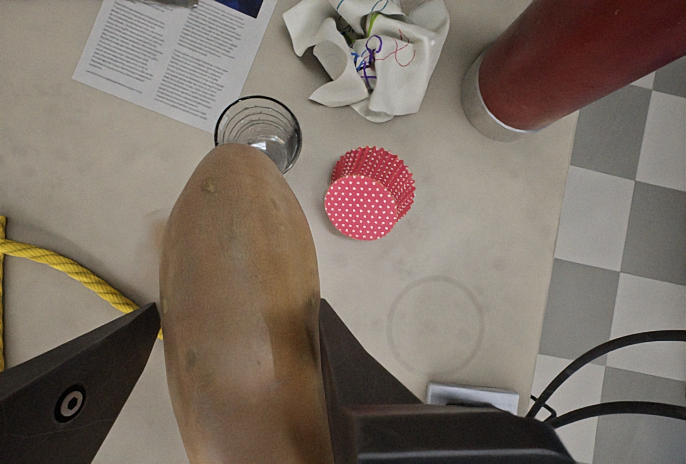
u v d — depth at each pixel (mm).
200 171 132
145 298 293
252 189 126
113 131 294
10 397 75
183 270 113
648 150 1187
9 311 281
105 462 287
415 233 322
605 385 1147
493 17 337
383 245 319
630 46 189
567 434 1128
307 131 313
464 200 329
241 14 308
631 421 1155
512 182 335
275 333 107
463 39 333
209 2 305
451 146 329
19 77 286
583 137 1160
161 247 125
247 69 308
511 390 327
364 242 317
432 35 277
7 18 287
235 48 307
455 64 331
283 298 114
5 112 285
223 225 115
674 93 1202
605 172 1167
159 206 296
